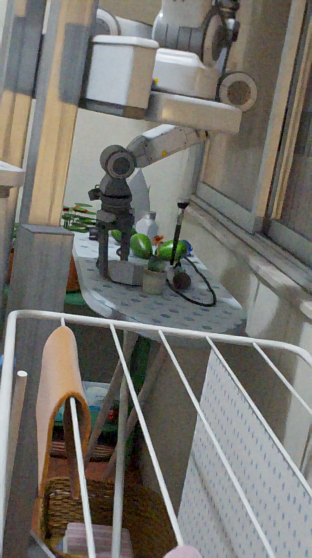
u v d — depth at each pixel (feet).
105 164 6.201
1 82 5.481
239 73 6.194
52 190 5.132
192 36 4.843
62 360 3.999
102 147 10.400
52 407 3.619
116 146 6.279
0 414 3.243
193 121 4.889
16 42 5.429
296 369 5.543
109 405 7.603
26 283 5.019
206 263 8.464
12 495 5.388
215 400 4.524
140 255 7.660
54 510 8.546
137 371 10.122
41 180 5.080
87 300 6.119
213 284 7.101
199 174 10.089
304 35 7.241
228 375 4.349
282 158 7.432
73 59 4.954
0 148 5.586
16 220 10.503
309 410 3.929
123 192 6.308
